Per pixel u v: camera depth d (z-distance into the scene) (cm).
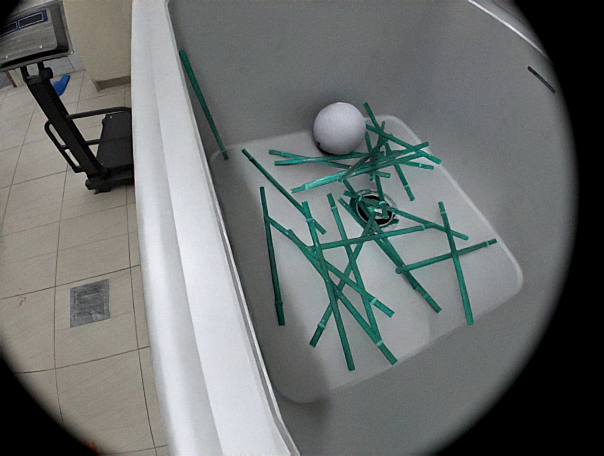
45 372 77.3
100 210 115.7
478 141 45.0
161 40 23.4
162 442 69.7
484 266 41.5
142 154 14.9
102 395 75.8
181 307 10.4
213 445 7.8
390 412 17.5
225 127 51.1
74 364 80.3
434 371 22.6
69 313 89.8
